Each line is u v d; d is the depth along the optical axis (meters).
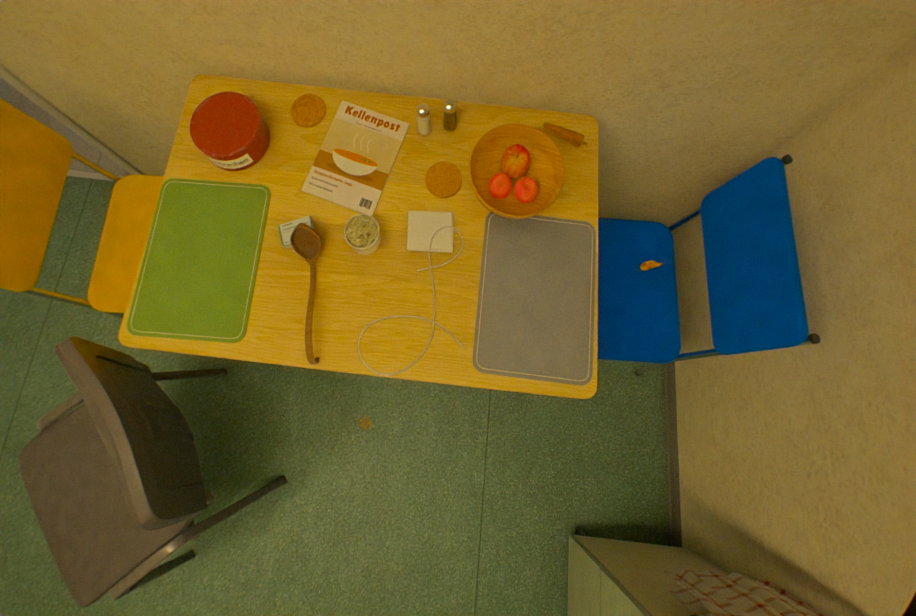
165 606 1.456
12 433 1.590
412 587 1.478
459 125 1.091
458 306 0.973
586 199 1.044
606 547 1.331
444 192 1.037
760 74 0.952
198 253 0.994
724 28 0.855
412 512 1.538
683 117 1.106
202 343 0.944
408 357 0.942
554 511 1.544
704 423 1.404
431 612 1.460
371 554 1.502
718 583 0.933
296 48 1.026
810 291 1.037
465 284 0.986
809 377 1.016
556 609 1.466
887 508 0.810
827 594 0.917
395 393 1.644
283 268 0.990
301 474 1.566
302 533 1.517
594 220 1.030
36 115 1.929
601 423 1.624
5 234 1.033
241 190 1.035
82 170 1.864
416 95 1.138
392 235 1.014
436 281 0.987
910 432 0.783
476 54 0.983
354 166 1.053
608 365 1.679
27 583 1.467
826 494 0.945
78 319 1.700
